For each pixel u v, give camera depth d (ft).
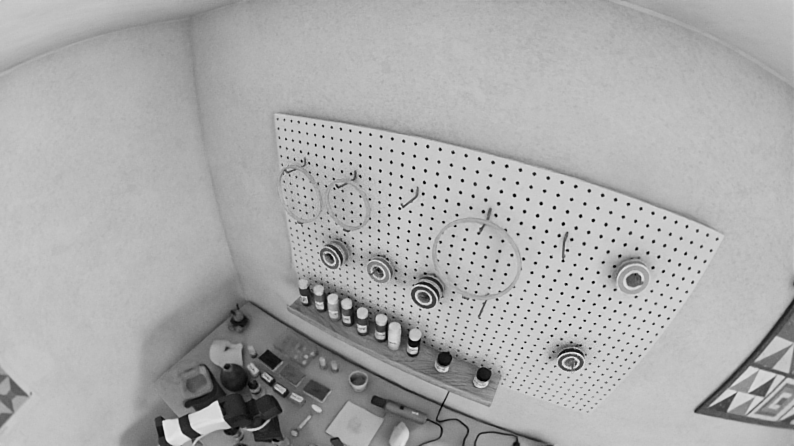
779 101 0.758
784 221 0.967
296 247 3.092
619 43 1.205
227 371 3.162
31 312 1.629
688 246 1.357
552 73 1.471
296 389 3.490
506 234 1.814
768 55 0.602
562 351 2.080
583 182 1.560
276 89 2.417
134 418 2.954
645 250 1.521
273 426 2.547
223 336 4.002
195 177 3.383
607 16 1.165
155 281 3.170
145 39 2.161
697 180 1.277
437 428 3.186
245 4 2.122
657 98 1.229
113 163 2.343
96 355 2.432
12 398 1.224
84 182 2.082
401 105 1.997
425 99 1.902
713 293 1.442
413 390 3.634
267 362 3.692
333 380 3.657
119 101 2.185
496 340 2.416
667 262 1.469
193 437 1.948
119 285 2.694
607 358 1.973
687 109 1.155
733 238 1.246
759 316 1.246
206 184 3.566
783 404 1.137
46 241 1.776
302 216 2.815
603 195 1.531
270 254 3.656
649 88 1.230
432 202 2.101
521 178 1.733
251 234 3.671
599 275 1.746
